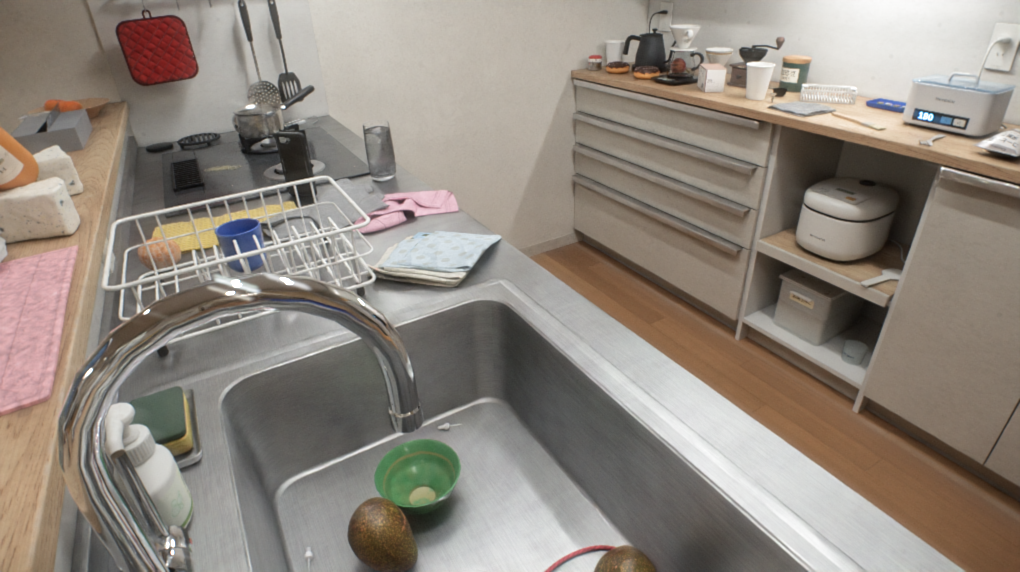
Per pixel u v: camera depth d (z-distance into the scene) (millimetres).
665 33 2499
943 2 1557
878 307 1989
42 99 1580
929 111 1448
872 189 1710
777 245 1853
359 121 2092
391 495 740
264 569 532
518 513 737
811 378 1916
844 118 1588
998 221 1263
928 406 1529
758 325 2024
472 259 914
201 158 1586
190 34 1698
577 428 741
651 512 636
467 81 2247
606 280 2569
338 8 1892
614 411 655
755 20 2096
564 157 2661
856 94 1723
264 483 751
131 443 464
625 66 2329
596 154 2478
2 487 375
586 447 732
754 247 1935
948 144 1353
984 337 1356
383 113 2127
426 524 728
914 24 1639
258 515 624
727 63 2262
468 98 2281
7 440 416
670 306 2355
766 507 508
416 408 419
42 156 892
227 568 476
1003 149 1232
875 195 1668
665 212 2256
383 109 2120
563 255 2805
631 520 677
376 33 1990
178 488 498
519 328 824
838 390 1847
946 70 1601
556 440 803
